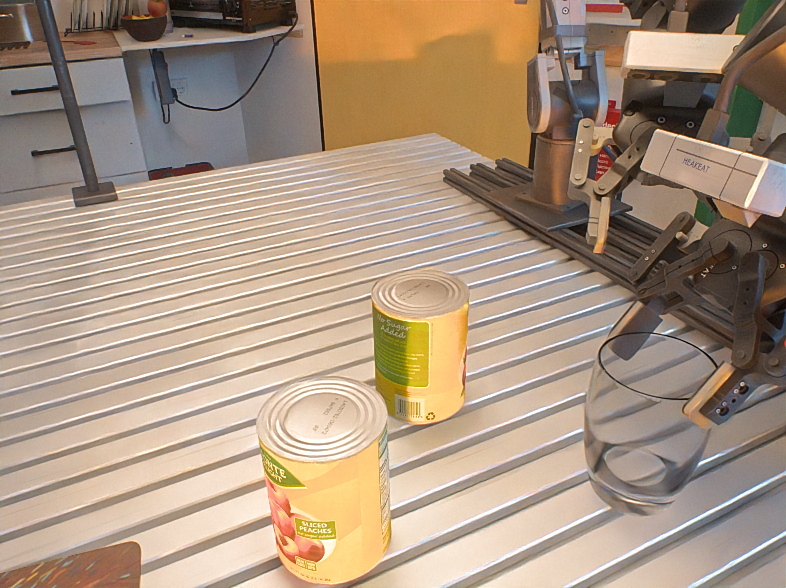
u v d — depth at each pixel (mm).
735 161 325
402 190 971
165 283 736
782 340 338
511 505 445
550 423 512
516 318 649
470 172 1010
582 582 392
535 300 679
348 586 404
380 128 2628
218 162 3152
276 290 713
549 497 462
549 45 772
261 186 1002
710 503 438
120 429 519
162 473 476
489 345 618
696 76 435
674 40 430
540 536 418
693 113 488
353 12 2469
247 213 908
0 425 528
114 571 400
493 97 2286
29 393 563
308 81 2772
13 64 2147
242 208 925
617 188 499
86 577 397
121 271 762
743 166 320
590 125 502
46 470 482
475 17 2200
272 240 827
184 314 673
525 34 2126
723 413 361
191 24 2735
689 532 430
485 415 523
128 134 2426
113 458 491
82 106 2321
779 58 356
